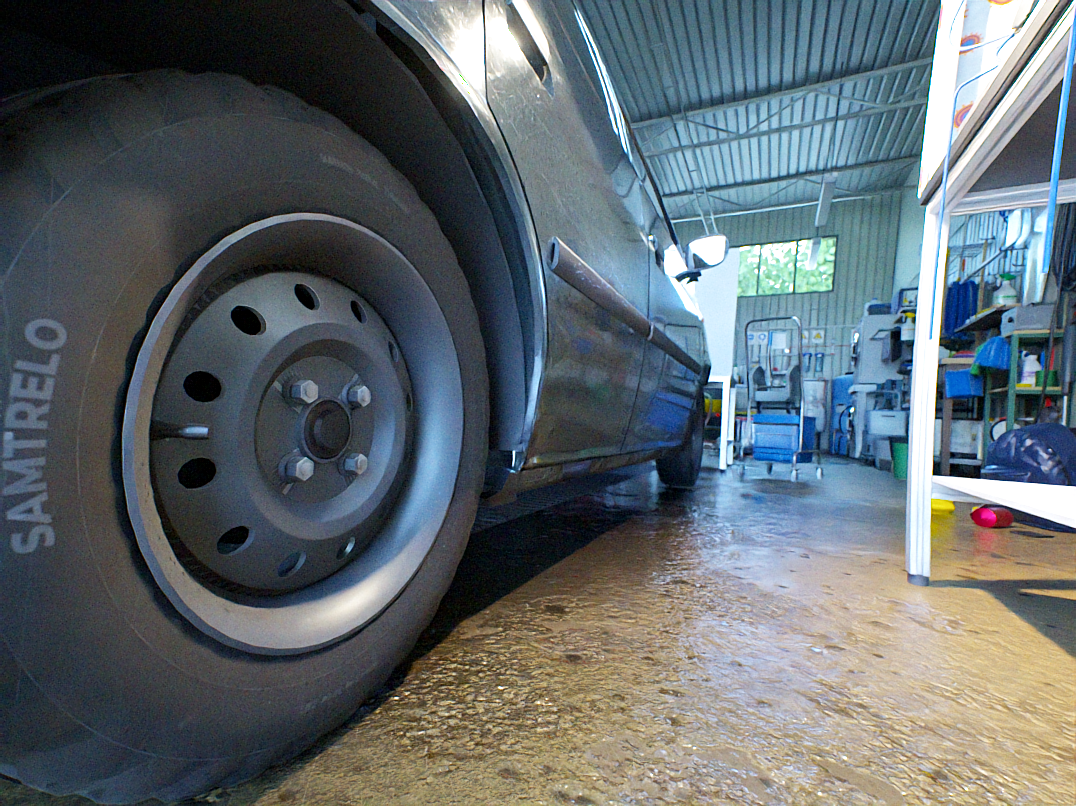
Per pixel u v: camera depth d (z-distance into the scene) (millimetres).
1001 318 3967
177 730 391
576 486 2582
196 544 441
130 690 362
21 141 318
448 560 680
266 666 456
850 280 8919
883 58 5816
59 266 319
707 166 7990
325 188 484
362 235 529
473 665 700
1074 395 3273
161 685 377
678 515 1921
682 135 7193
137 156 354
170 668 384
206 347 435
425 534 652
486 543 1347
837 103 5975
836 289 8988
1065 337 3230
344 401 567
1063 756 616
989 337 4431
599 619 875
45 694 327
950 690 738
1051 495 942
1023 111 868
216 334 441
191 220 382
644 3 5110
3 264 302
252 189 422
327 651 515
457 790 477
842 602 1060
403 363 656
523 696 628
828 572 1272
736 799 492
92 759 355
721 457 3909
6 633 310
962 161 1054
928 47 5682
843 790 518
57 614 325
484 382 748
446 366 679
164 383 415
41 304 312
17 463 306
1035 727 669
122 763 370
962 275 5108
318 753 523
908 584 1229
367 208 531
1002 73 865
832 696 688
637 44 5635
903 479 4164
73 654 334
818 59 5809
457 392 695
